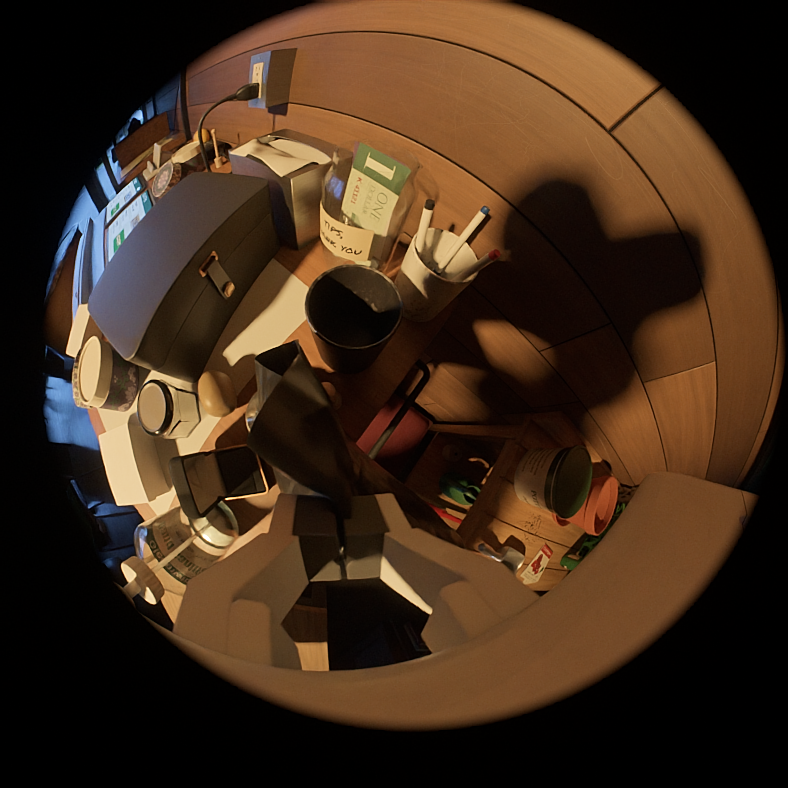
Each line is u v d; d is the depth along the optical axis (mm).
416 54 64
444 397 737
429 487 848
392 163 145
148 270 86
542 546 390
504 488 399
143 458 98
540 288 243
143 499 73
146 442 113
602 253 156
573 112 65
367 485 75
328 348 157
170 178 143
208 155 214
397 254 313
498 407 564
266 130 199
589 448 406
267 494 176
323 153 177
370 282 190
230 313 202
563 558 391
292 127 189
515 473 415
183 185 107
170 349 118
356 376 246
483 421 704
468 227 201
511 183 162
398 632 609
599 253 158
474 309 346
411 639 543
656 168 50
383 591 808
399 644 518
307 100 138
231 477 146
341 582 762
